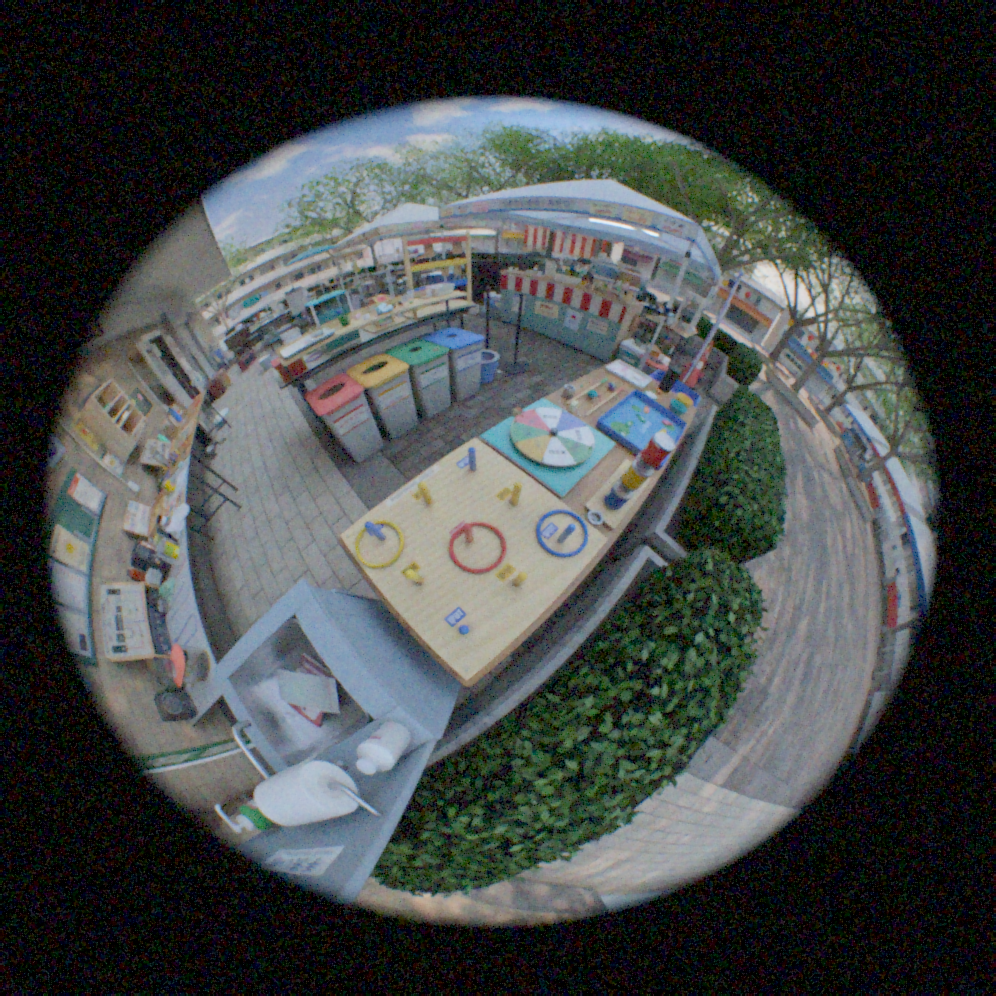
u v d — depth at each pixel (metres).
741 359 1.682
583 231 2.172
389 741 0.269
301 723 0.389
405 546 0.640
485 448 0.796
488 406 1.965
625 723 0.336
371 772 0.191
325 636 0.427
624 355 2.227
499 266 2.757
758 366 1.555
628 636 0.584
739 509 0.635
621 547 1.368
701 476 1.022
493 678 1.081
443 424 1.857
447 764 0.476
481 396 2.029
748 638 0.376
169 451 0.898
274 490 1.571
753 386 3.128
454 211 1.250
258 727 0.273
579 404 0.989
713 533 0.763
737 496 0.637
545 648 0.946
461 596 0.585
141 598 0.321
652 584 0.739
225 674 0.321
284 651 0.475
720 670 0.357
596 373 1.134
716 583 0.471
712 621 0.420
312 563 1.325
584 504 0.758
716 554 0.552
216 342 3.421
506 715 0.648
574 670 0.649
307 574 1.290
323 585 1.267
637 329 3.400
